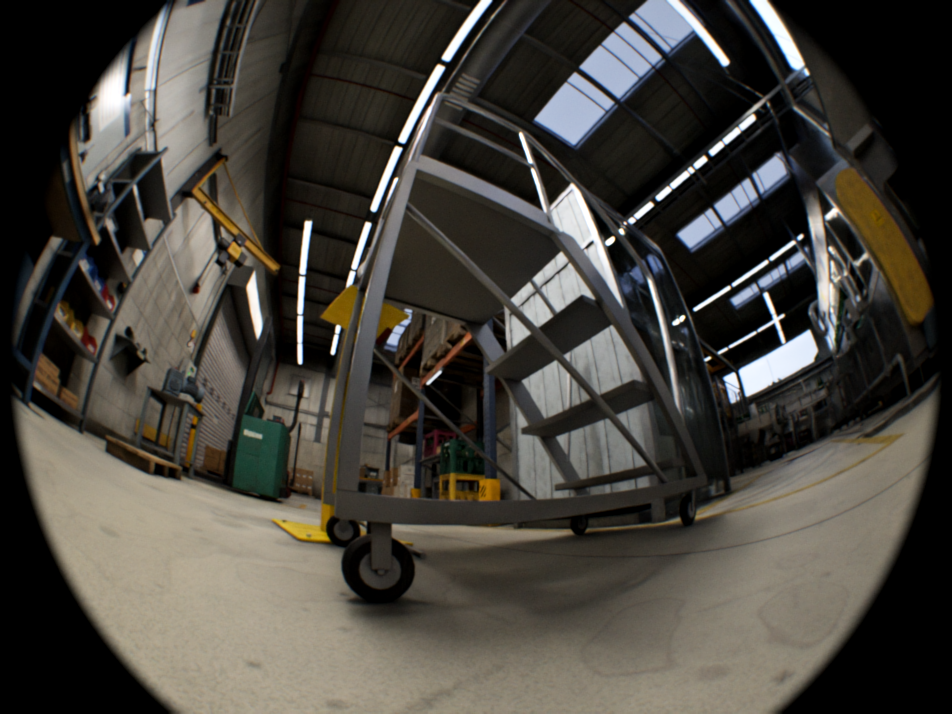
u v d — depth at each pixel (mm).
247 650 106
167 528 300
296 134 3912
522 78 3394
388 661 167
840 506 185
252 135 2602
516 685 135
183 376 1766
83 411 615
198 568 220
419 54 2970
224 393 4625
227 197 2802
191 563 222
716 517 743
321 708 73
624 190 5231
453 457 2945
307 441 9576
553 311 1804
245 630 137
